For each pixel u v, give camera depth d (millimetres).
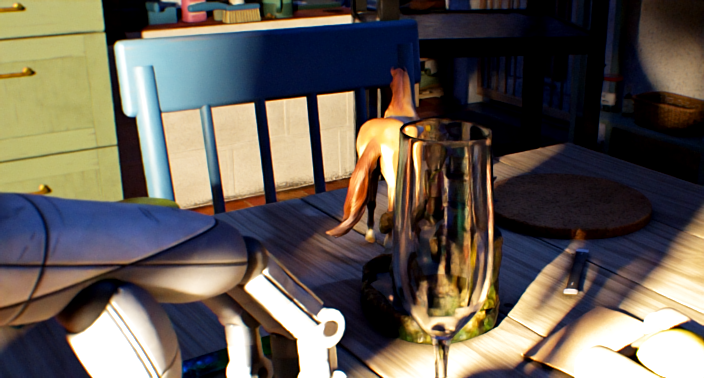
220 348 721
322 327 381
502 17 3037
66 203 310
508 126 4345
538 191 1056
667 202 1066
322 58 1146
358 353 718
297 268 869
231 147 3261
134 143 3051
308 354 385
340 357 711
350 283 839
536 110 3326
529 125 3344
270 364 422
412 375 688
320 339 381
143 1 3235
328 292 821
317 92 1152
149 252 315
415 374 689
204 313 777
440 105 4738
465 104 4744
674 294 831
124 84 1027
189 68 1060
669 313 550
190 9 3035
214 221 347
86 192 2500
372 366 700
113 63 2932
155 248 317
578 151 1257
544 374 693
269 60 1110
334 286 833
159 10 3081
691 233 976
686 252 925
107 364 309
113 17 2878
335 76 1160
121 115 2997
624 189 1069
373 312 758
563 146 1278
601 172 1169
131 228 314
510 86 4652
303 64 1134
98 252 302
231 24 3124
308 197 1058
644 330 559
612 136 3921
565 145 1283
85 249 298
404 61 1203
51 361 697
